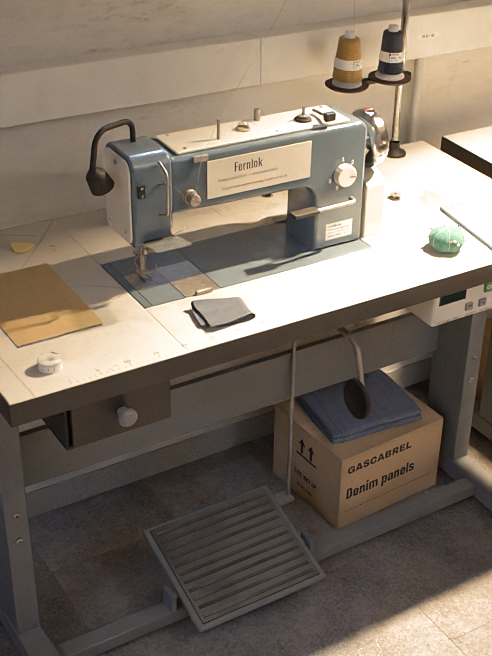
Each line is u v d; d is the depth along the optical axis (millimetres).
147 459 2796
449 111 2851
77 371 1835
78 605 2450
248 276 2132
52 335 1910
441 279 2175
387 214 2392
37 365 1830
